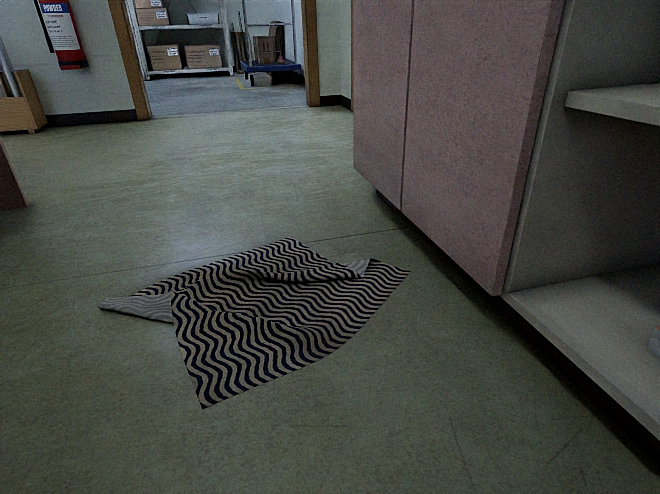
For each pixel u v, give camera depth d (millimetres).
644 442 493
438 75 686
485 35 556
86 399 591
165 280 861
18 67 2157
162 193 1324
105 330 725
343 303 770
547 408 552
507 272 615
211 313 734
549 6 447
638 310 576
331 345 670
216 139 1947
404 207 903
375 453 502
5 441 535
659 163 579
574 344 520
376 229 1045
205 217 1145
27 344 700
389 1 824
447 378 603
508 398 568
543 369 613
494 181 583
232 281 823
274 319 735
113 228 1100
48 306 795
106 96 2316
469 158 634
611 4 452
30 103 2118
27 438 538
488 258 625
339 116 2343
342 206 1184
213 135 2022
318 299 784
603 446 502
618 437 512
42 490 476
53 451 520
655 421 421
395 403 566
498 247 597
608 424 529
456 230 703
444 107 682
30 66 2167
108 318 755
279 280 846
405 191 885
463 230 681
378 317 732
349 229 1050
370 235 1017
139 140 1973
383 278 841
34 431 547
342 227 1062
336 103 2659
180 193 1319
